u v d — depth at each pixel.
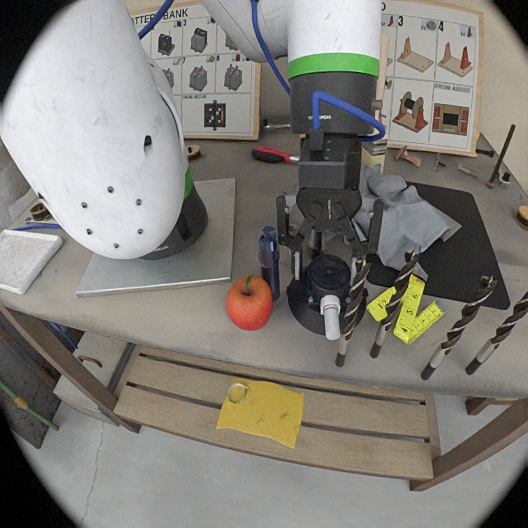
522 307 0.222
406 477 0.733
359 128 0.273
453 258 0.416
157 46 0.689
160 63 0.698
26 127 0.138
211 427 0.827
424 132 0.629
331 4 0.231
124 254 0.219
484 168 0.599
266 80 0.776
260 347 0.341
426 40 0.581
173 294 0.400
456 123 0.611
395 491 0.860
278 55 0.348
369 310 0.358
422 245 0.431
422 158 0.629
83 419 1.040
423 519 0.792
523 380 0.289
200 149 0.700
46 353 0.605
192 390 0.904
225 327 0.361
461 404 1.026
